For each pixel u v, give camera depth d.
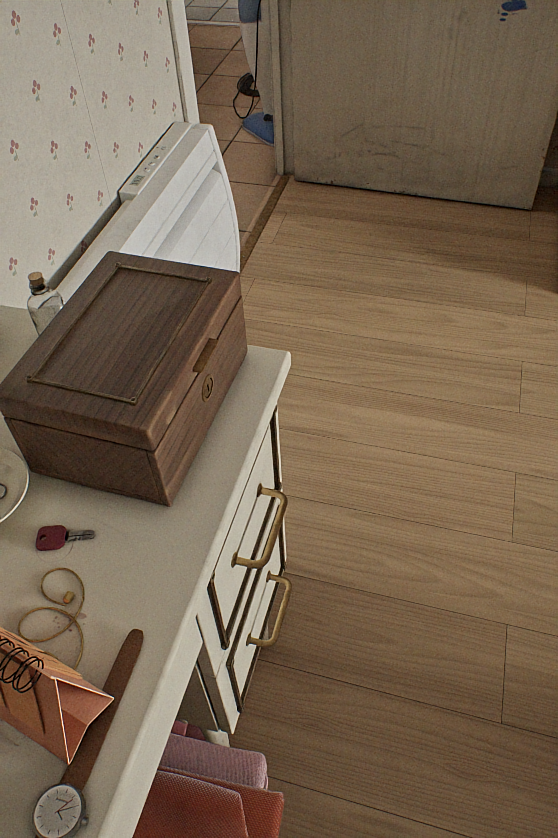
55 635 0.550
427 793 1.126
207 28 3.537
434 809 1.110
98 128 1.130
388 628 1.320
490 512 1.487
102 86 1.120
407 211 2.302
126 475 0.608
